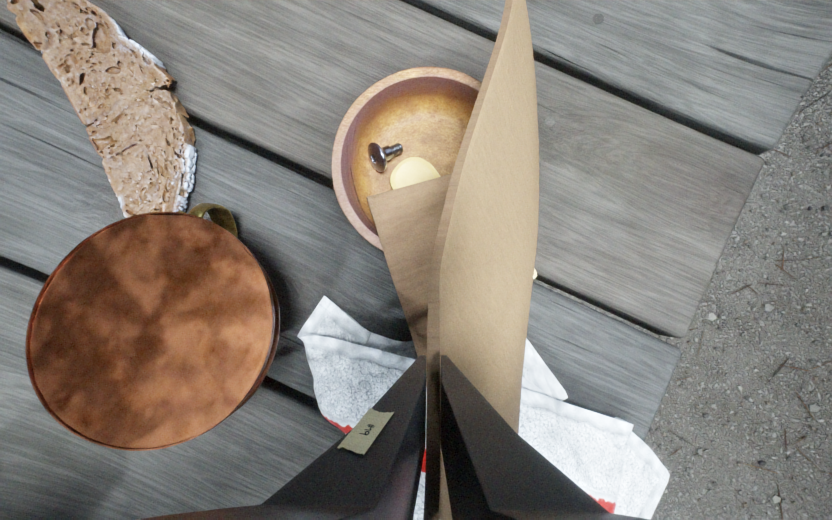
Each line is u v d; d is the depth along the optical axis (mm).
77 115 367
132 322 262
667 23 365
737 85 361
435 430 116
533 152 246
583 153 360
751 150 370
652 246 356
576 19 366
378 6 369
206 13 370
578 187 359
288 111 365
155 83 352
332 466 77
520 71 222
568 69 372
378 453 81
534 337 354
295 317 357
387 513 76
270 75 367
